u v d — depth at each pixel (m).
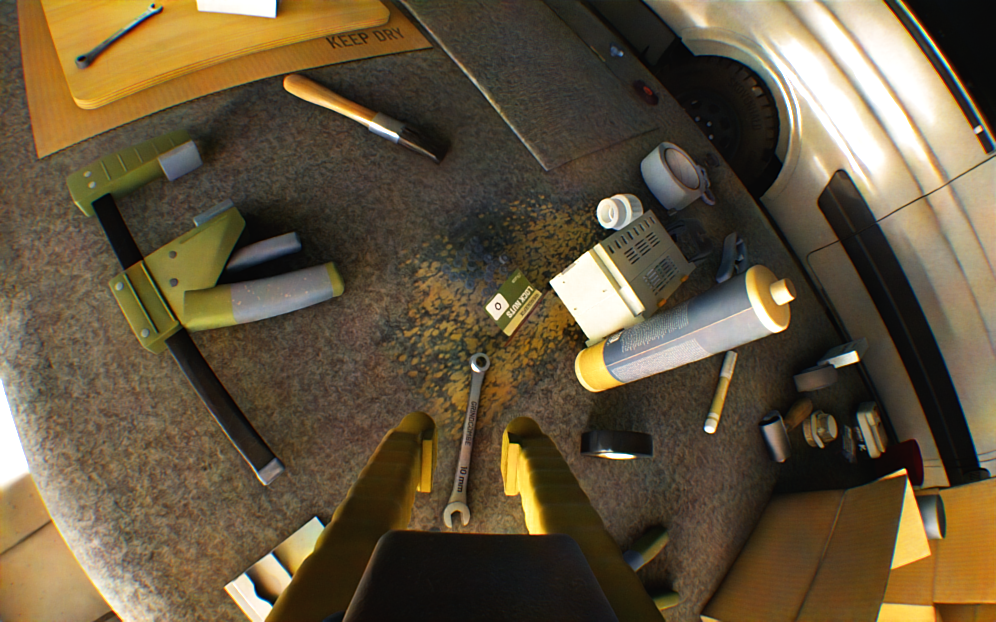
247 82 0.357
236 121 0.342
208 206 0.303
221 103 0.341
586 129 0.576
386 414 0.310
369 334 0.329
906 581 0.372
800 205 1.563
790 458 0.523
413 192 0.402
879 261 1.359
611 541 0.109
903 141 1.099
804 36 1.196
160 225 0.278
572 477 0.169
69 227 0.239
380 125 0.397
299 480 0.263
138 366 0.238
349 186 0.372
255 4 0.367
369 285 0.345
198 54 0.330
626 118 0.649
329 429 0.287
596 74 0.668
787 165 1.509
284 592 0.074
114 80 0.279
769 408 0.539
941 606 0.487
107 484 0.200
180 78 0.324
